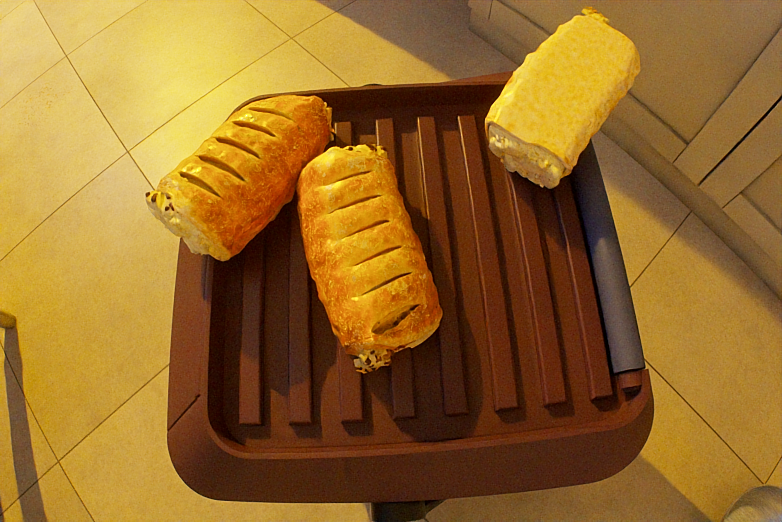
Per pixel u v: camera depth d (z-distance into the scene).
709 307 0.824
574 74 0.340
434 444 0.291
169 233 0.875
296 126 0.335
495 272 0.344
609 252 0.335
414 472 0.298
